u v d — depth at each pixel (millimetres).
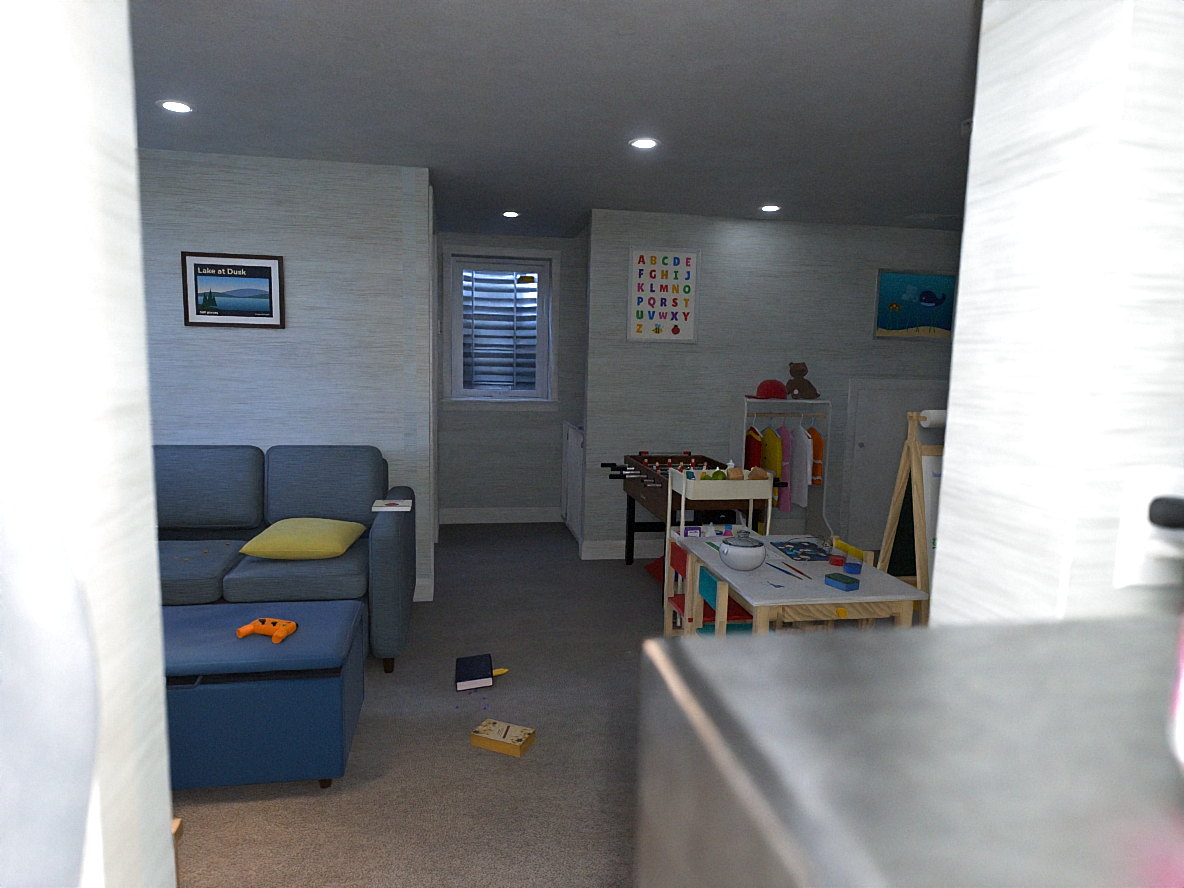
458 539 4864
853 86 2272
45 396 456
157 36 2028
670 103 2458
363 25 1931
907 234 4548
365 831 1858
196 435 3345
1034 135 691
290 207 3289
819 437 4321
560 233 5035
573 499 4907
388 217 3368
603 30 1927
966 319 782
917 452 2420
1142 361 641
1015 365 714
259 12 1871
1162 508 640
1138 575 663
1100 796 215
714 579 2387
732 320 4420
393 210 3368
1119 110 606
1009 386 721
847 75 2187
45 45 432
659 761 307
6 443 376
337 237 3341
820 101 2407
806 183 3495
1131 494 652
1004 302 728
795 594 2281
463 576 4044
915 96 2343
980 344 761
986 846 192
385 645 2708
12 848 432
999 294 735
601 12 1828
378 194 3347
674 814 286
